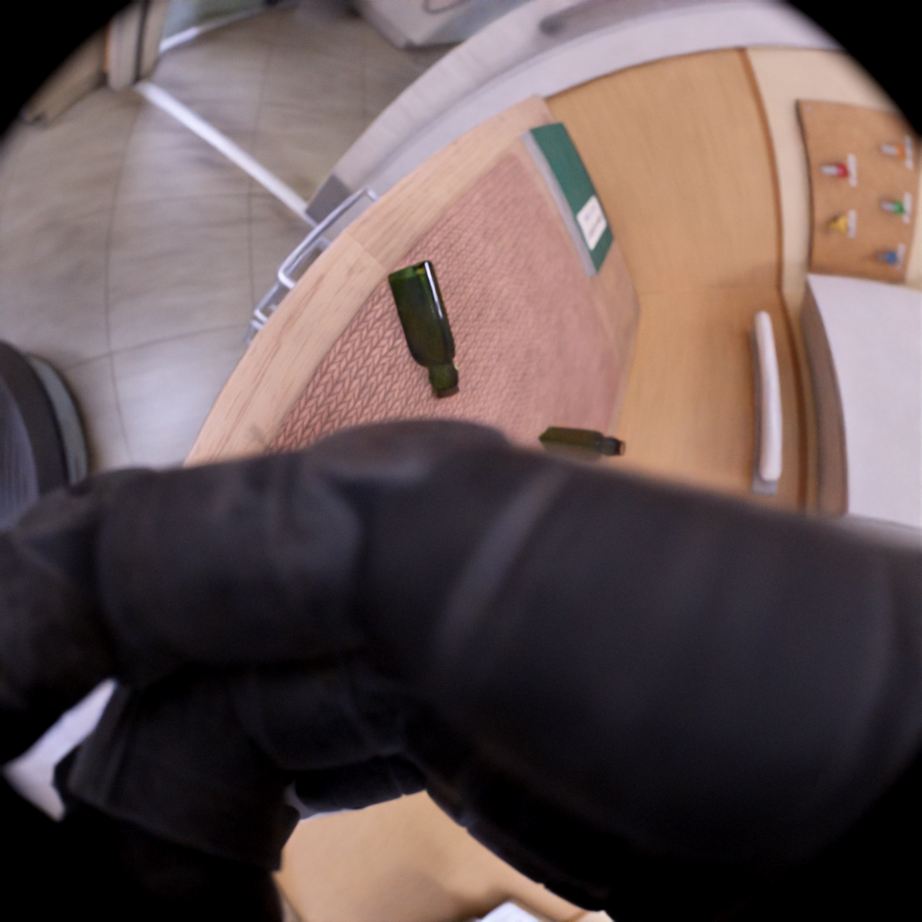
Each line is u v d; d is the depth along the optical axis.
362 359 0.163
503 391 0.252
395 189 0.159
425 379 0.195
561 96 0.272
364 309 0.158
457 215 0.191
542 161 0.254
